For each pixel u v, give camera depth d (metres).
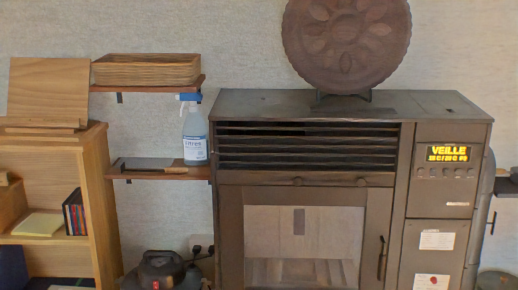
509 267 1.991
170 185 1.917
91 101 1.806
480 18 1.649
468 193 1.434
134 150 1.870
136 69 1.561
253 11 1.669
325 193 1.451
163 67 1.555
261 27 1.687
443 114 1.390
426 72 1.721
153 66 1.555
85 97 1.699
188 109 1.803
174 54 1.721
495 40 1.673
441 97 1.557
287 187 1.449
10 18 1.709
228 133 1.722
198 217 1.963
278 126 1.517
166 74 1.564
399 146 1.390
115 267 1.945
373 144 1.438
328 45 1.459
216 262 1.552
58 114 1.703
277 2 1.656
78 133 1.664
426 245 1.501
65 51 1.743
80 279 2.046
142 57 1.730
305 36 1.460
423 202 1.450
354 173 1.425
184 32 1.703
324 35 1.453
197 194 1.927
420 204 1.452
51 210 1.939
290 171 1.430
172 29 1.701
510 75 1.713
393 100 1.526
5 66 1.771
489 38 1.671
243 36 1.700
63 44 1.735
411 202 1.451
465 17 1.650
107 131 1.846
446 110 1.424
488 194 1.639
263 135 1.500
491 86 1.730
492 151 1.642
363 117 1.364
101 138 1.778
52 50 1.744
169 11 1.680
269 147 1.454
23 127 1.675
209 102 1.790
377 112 1.408
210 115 1.387
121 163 1.809
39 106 1.711
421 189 1.435
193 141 1.759
